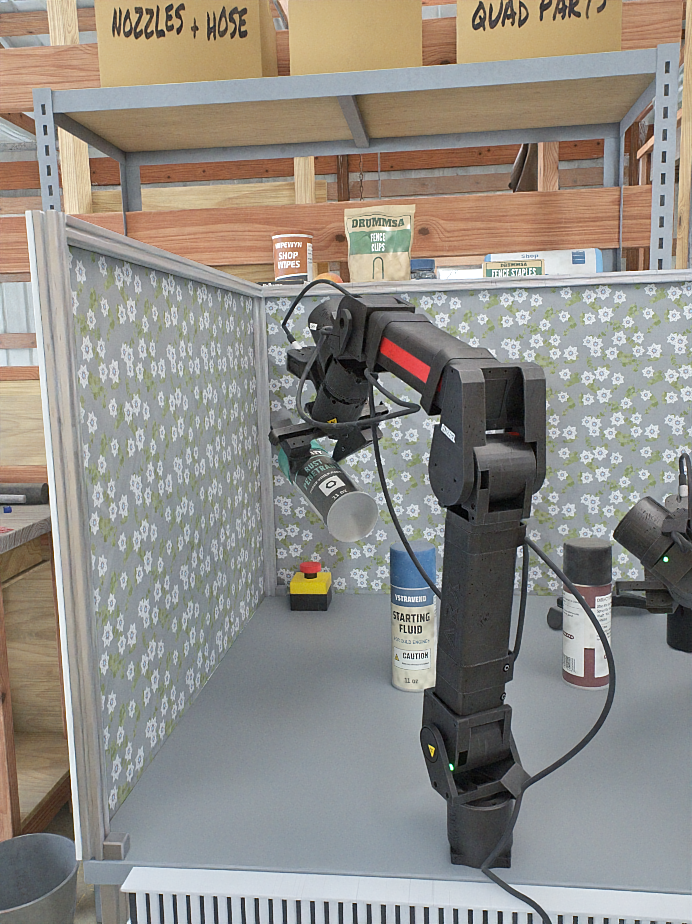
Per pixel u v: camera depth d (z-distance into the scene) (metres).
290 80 1.500
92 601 0.725
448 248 1.919
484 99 1.649
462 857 0.722
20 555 2.011
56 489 0.698
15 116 6.104
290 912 0.697
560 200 1.874
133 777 0.869
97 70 1.956
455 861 0.723
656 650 1.212
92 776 0.734
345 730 0.982
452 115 1.754
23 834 1.880
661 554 0.836
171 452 1.001
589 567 1.054
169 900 0.708
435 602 1.087
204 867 0.734
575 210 1.874
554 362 1.428
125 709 0.848
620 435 1.433
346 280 6.841
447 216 1.909
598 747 0.926
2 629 1.748
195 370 1.105
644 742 0.936
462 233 1.910
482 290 1.424
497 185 6.724
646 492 1.442
